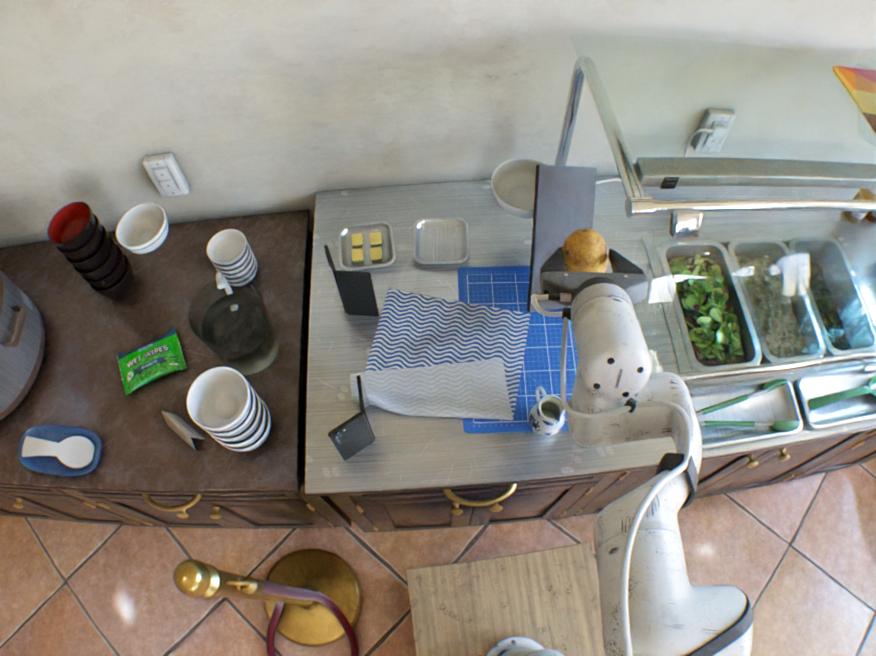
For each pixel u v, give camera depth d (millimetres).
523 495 1318
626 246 1235
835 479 1768
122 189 1258
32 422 1130
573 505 1512
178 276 1304
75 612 1623
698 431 559
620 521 502
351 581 1682
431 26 963
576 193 1074
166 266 1320
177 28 907
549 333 1136
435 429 1052
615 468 1004
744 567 1654
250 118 1119
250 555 1742
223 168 1239
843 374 1058
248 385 975
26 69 914
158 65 971
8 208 1253
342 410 1074
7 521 1769
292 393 1157
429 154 1254
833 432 1007
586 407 604
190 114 1090
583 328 618
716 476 1382
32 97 976
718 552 1688
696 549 1699
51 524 1773
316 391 1094
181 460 1091
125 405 1150
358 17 936
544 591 1013
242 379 983
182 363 1179
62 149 1116
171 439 1113
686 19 946
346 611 1633
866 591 1560
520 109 1150
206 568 864
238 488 1064
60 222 1103
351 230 1264
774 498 1759
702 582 1645
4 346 1039
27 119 1022
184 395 1159
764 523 1721
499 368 1101
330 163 1257
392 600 1671
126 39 907
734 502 1767
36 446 1075
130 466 1084
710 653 406
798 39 963
